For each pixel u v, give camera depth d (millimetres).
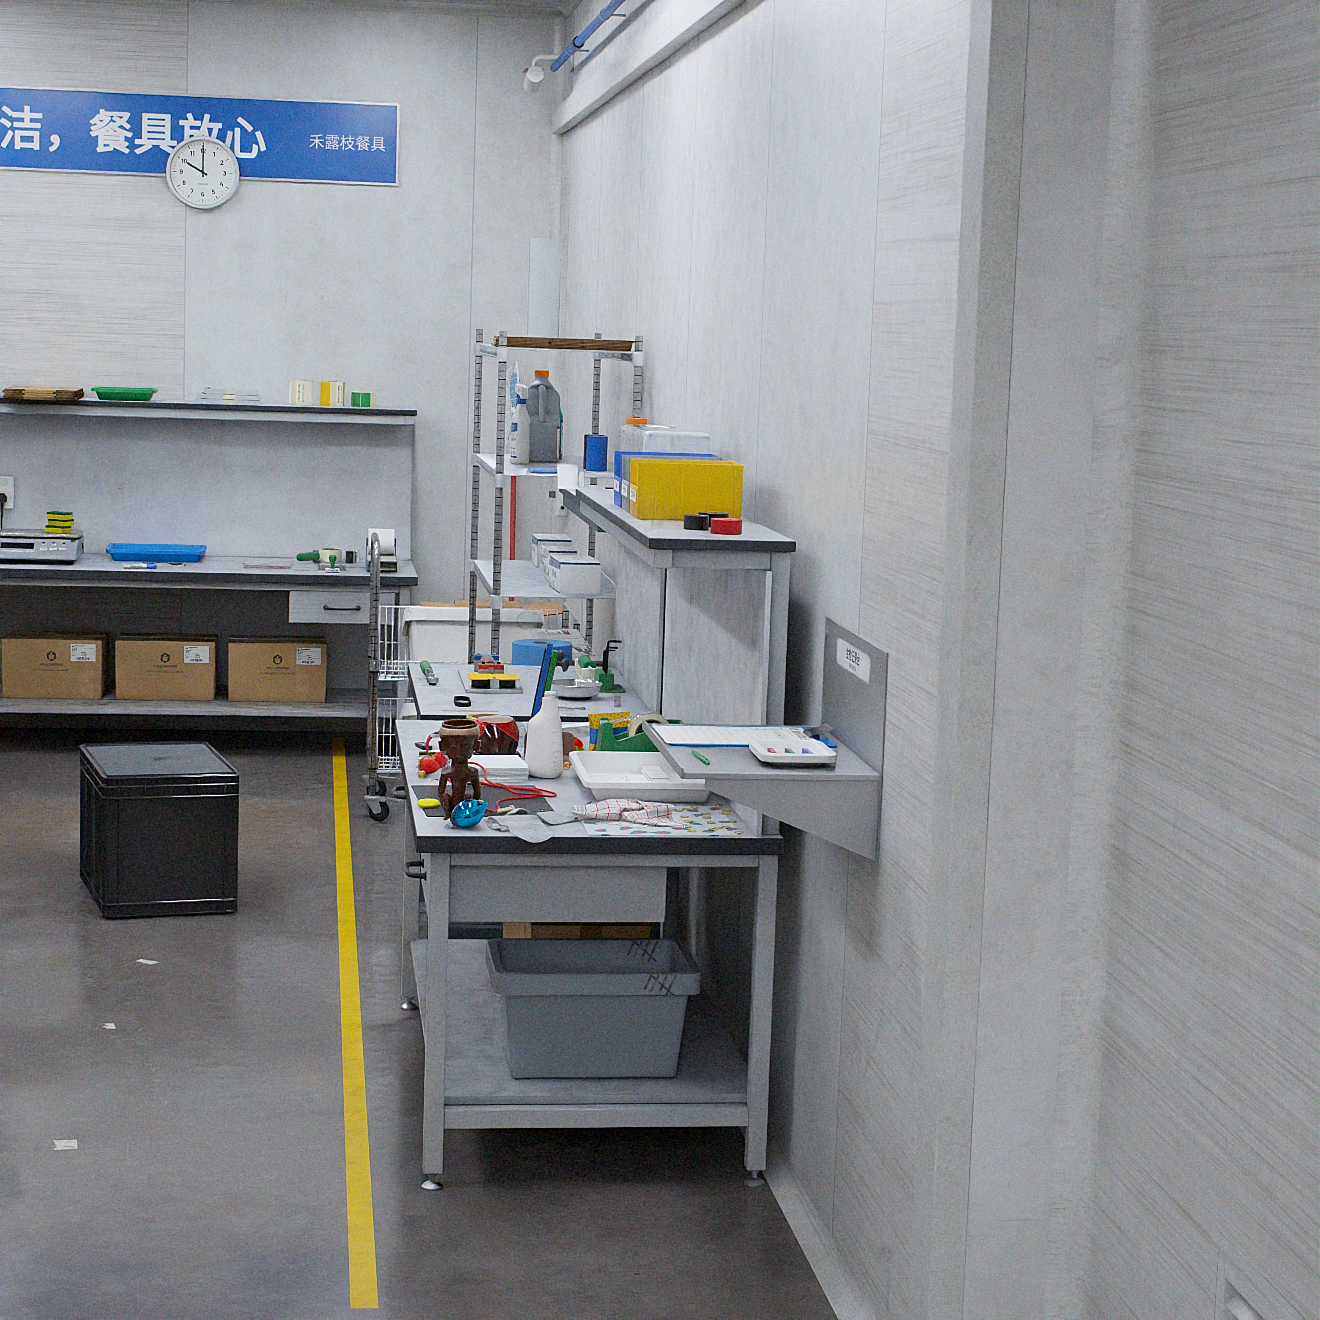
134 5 10639
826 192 5205
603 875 5324
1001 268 3197
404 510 10973
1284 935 2696
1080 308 3221
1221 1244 2860
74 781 9718
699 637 6094
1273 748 2736
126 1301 4653
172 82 10699
